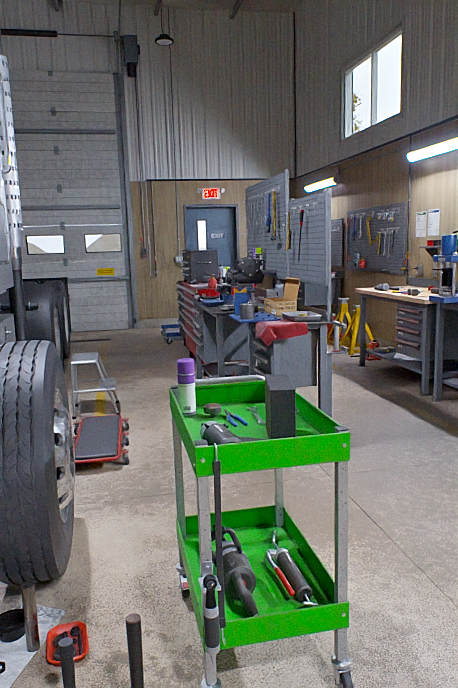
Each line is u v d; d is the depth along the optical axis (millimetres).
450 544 2705
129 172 9904
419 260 6502
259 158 10344
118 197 9880
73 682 1669
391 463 3711
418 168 6395
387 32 6864
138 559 2659
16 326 4347
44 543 2127
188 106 9943
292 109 10301
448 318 5290
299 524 2942
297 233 4314
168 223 10184
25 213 9615
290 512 3077
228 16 9815
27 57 9302
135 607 2304
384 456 3835
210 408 2112
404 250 6750
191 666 1970
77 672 1959
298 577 1955
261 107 10202
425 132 6209
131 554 2704
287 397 1765
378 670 1925
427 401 5107
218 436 1700
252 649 2044
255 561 2163
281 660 1985
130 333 9772
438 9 5858
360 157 7816
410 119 6528
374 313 7710
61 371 2689
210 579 1593
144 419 4832
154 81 9761
